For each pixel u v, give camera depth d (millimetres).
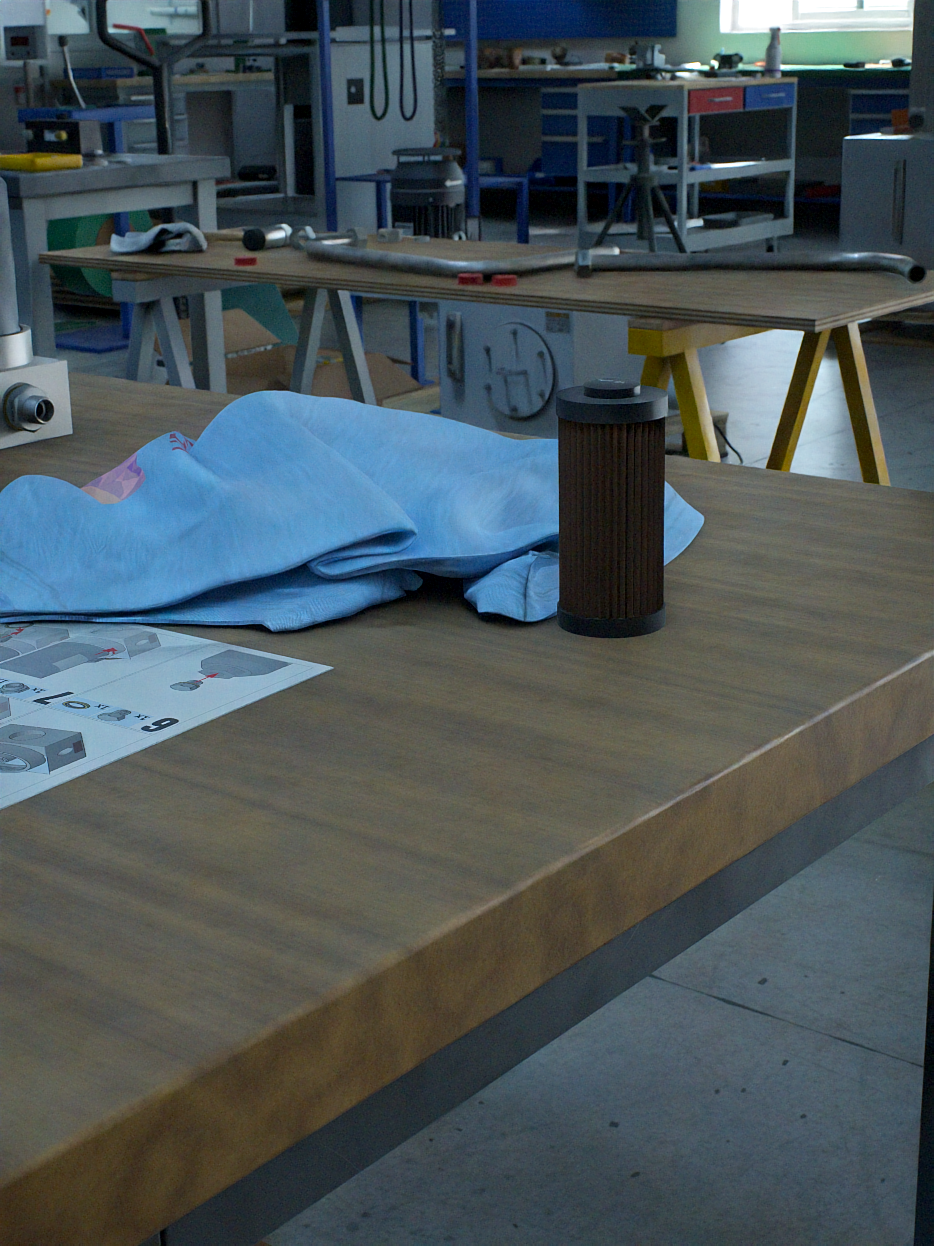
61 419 1242
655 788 651
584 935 614
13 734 712
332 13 12659
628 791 649
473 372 4829
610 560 804
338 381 4578
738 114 11190
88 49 11599
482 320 4770
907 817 2761
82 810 643
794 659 780
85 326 7550
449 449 1036
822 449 5136
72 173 3667
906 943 2385
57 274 7040
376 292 3022
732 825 679
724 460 5031
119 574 868
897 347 6701
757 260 3027
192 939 550
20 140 11300
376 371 4696
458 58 12351
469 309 4788
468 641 811
